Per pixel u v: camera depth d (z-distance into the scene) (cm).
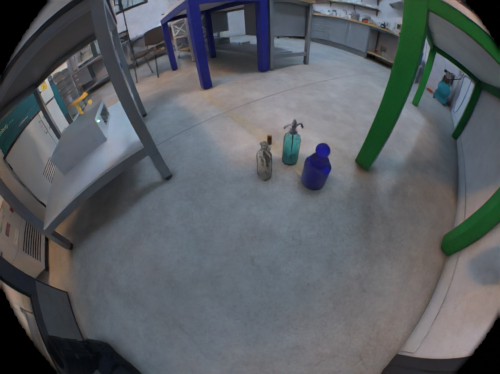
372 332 33.2
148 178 76.9
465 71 46.4
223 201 67.9
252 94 124.1
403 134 94.6
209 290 47.5
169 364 28.7
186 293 46.4
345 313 39.9
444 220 52.6
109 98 183.4
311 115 103.6
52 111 70.7
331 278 48.0
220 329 39.5
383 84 161.5
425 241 49.2
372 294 42.0
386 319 34.8
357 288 44.5
